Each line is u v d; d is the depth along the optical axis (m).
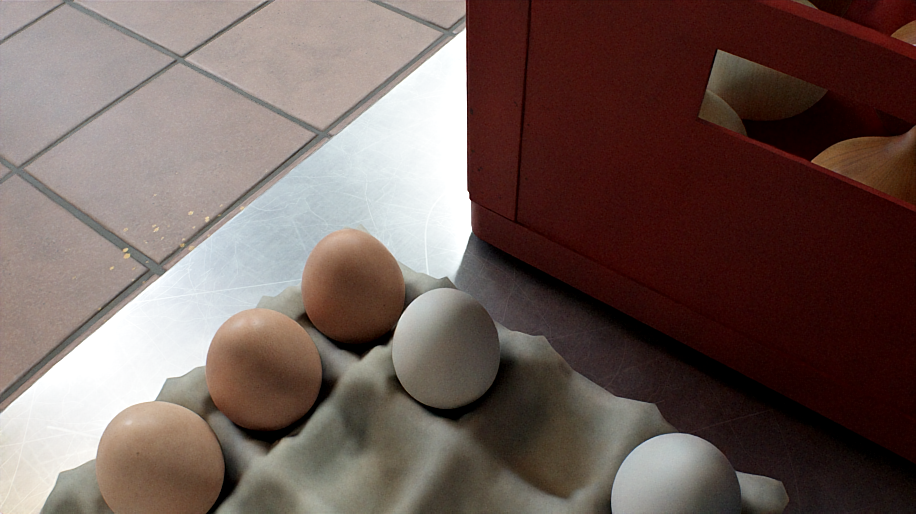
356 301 0.309
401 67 0.837
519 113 0.307
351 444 0.312
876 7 0.495
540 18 0.272
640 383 0.336
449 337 0.284
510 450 0.310
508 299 0.364
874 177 0.310
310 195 0.409
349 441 0.312
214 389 0.289
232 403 0.288
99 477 0.263
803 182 0.253
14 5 0.927
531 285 0.370
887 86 0.214
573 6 0.261
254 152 0.752
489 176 0.344
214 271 0.377
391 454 0.311
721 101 0.349
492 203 0.356
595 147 0.297
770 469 0.310
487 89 0.309
